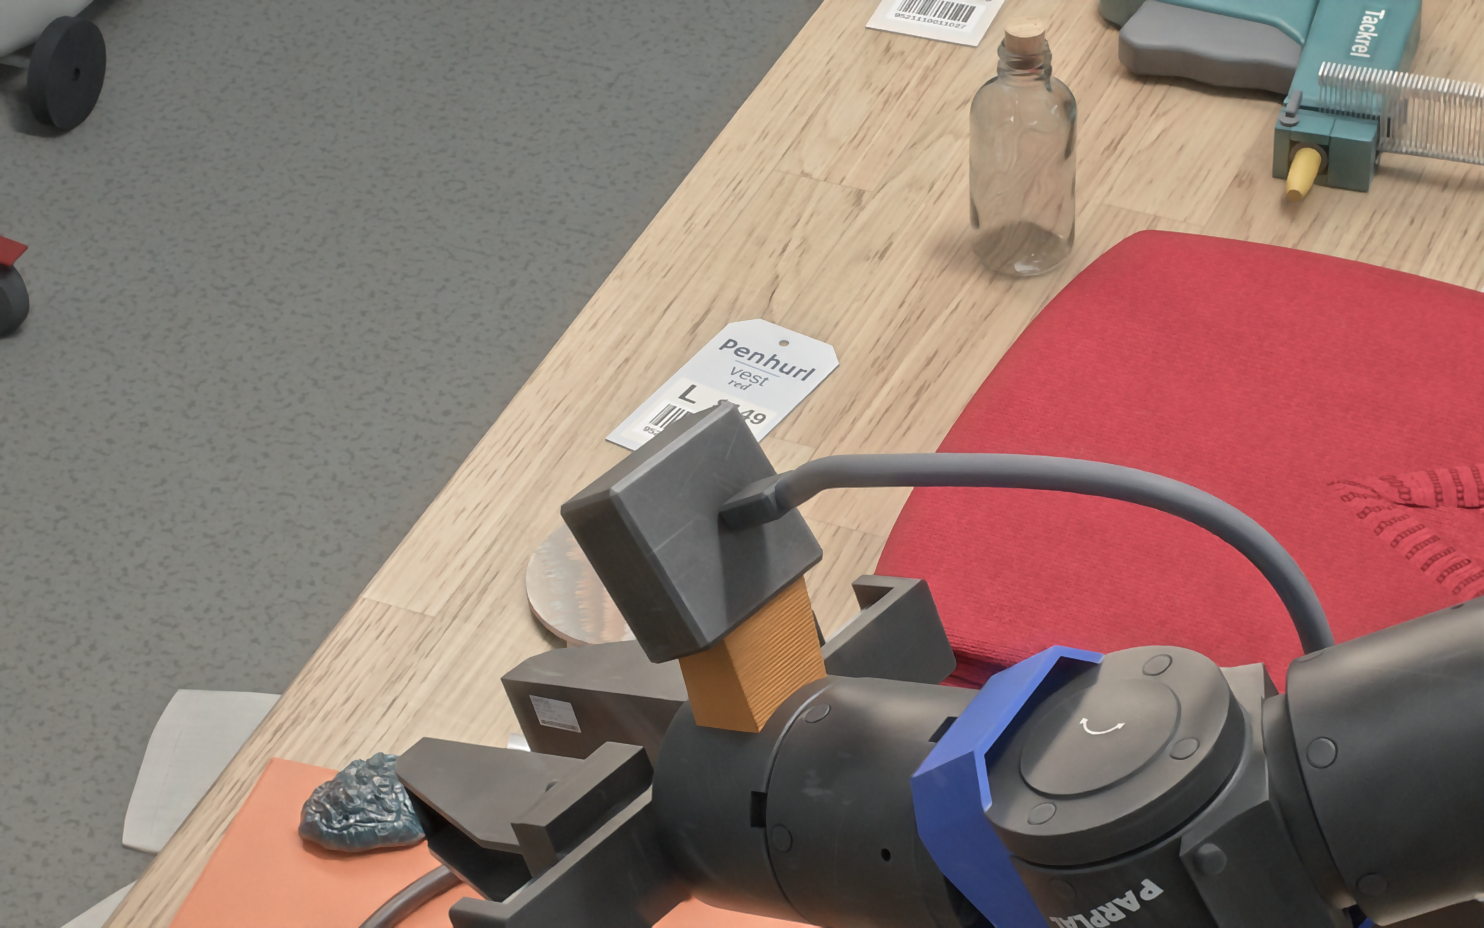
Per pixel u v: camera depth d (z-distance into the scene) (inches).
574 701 38.50
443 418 113.75
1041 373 55.38
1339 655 31.74
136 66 128.69
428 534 54.46
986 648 51.12
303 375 115.56
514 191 122.39
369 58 128.52
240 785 50.72
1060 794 31.69
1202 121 61.53
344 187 122.90
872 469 33.09
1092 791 31.54
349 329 117.20
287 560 109.11
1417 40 62.60
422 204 122.03
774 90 62.62
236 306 118.30
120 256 120.51
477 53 128.51
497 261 119.58
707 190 60.56
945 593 51.86
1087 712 32.41
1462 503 53.07
